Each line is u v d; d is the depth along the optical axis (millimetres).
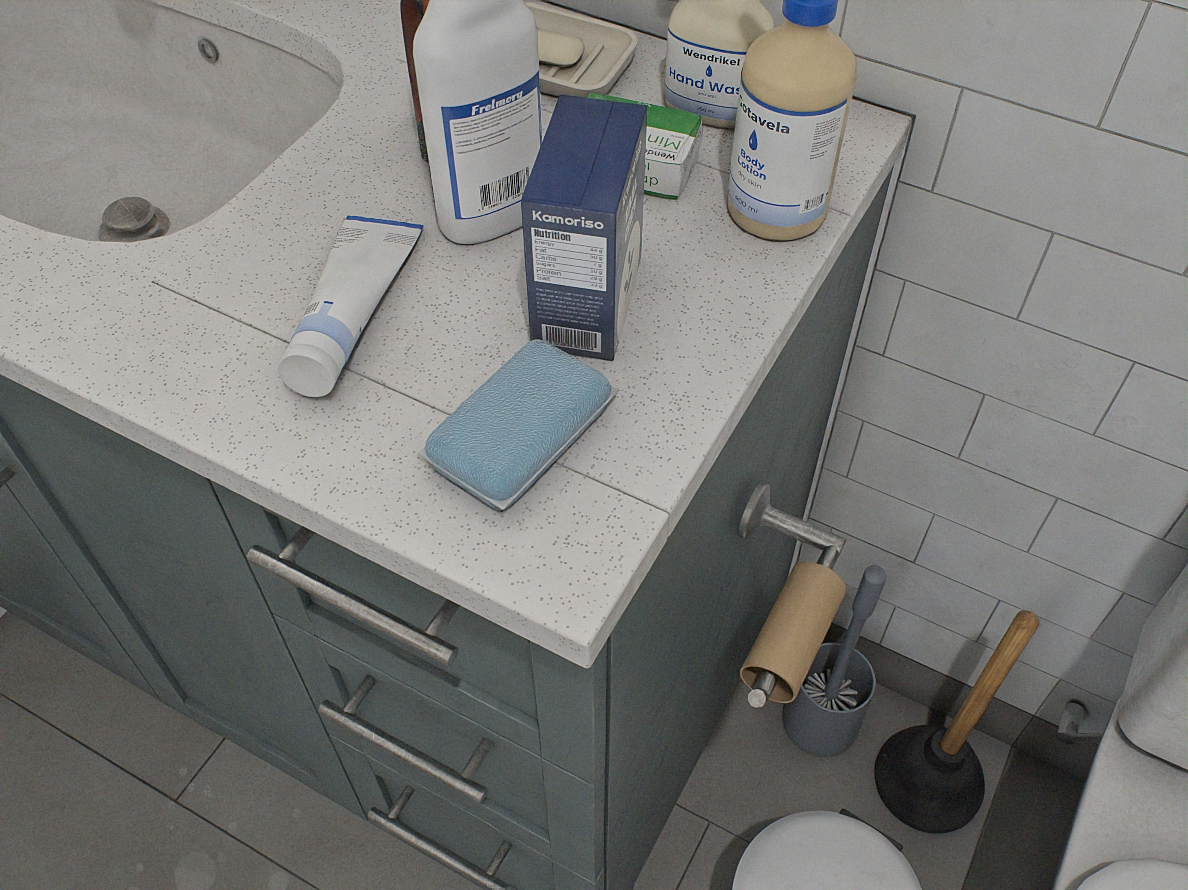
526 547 653
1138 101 796
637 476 682
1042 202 890
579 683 710
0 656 1560
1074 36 786
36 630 1584
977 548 1229
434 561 647
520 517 665
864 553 1337
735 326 756
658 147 814
